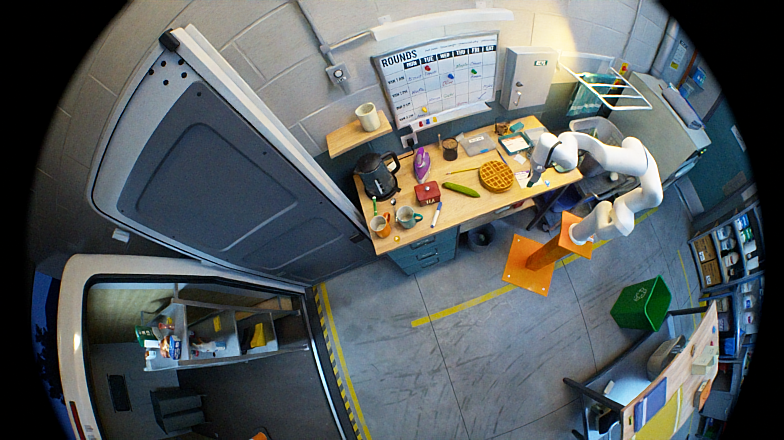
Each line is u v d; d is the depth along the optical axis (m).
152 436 1.245
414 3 0.378
